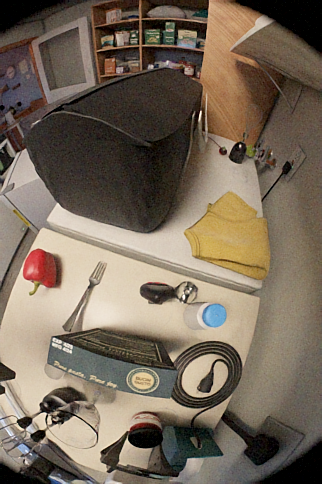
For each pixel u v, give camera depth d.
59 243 0.391
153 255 0.382
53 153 0.208
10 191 0.653
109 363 0.131
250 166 0.528
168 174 0.239
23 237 1.499
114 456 0.087
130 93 0.182
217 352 0.284
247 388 0.245
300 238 0.275
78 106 0.144
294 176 0.313
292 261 0.290
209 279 0.400
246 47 0.105
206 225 0.386
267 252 0.319
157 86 0.227
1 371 0.101
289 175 0.334
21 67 0.779
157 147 0.180
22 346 0.279
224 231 0.380
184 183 0.470
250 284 0.349
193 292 0.344
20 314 0.312
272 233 0.415
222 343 0.291
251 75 0.303
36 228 1.020
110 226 0.409
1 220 1.108
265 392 0.184
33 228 0.999
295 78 0.137
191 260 0.374
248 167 0.524
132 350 0.186
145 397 0.250
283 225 0.359
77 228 0.408
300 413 0.067
